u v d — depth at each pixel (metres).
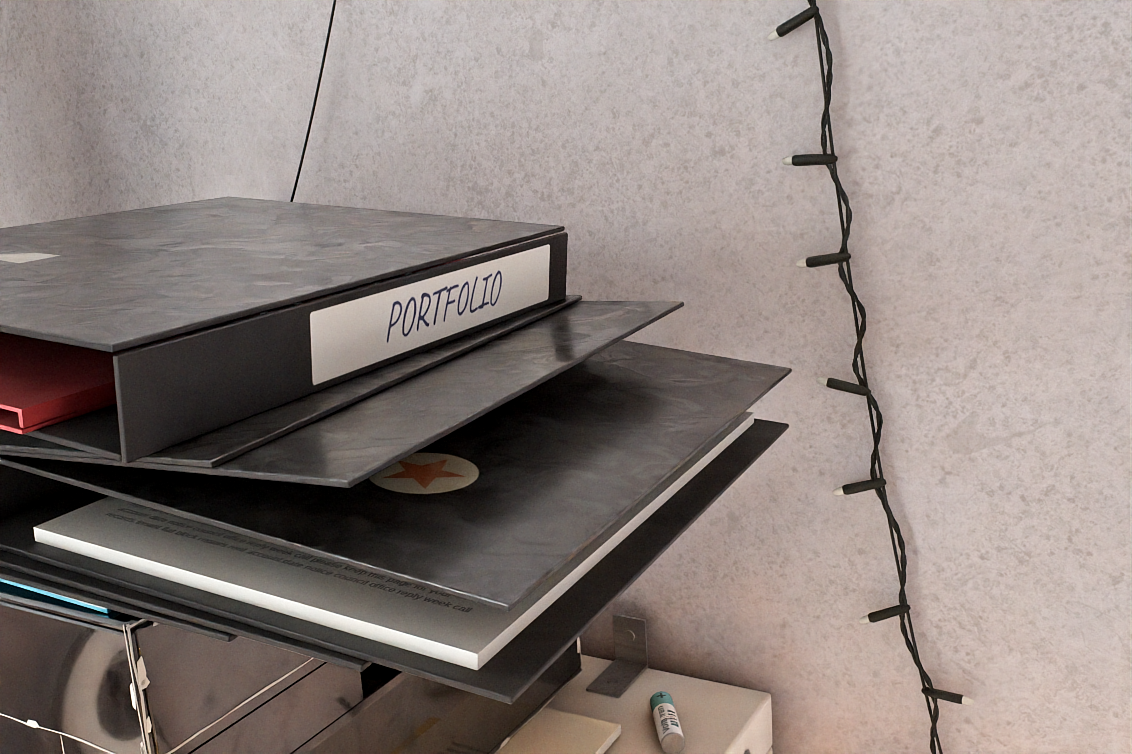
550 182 0.730
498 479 0.439
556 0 0.697
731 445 0.584
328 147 0.814
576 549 0.382
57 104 0.948
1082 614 0.627
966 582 0.656
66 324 0.396
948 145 0.603
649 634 0.777
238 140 0.856
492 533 0.390
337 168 0.815
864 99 0.619
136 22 0.879
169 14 0.860
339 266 0.508
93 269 0.496
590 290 0.734
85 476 0.423
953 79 0.594
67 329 0.389
